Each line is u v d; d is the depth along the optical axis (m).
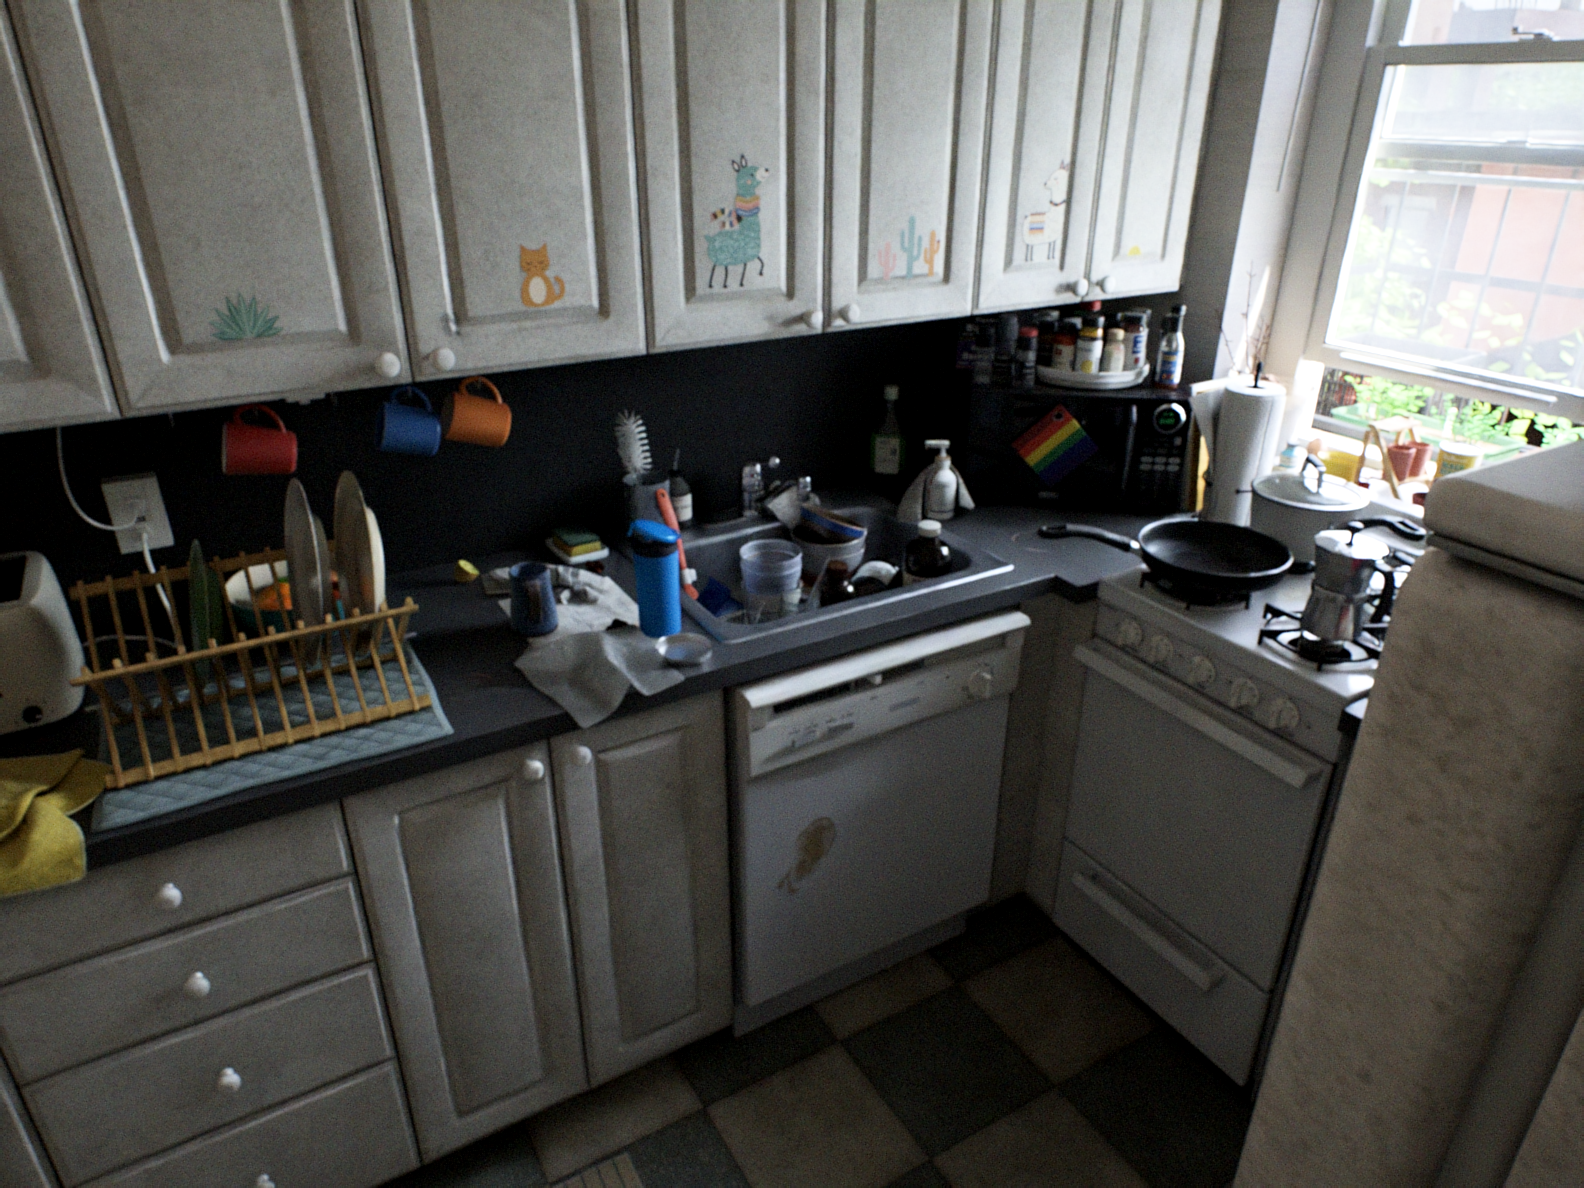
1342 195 2.246
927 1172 1.881
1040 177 2.029
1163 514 2.294
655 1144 1.930
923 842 2.106
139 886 1.351
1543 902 0.244
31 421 1.354
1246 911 1.834
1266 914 1.797
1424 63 2.053
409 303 1.535
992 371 2.299
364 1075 1.647
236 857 1.403
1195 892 1.930
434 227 1.511
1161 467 2.240
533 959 1.738
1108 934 2.168
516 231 1.571
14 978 1.317
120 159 1.305
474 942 1.655
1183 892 1.956
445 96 1.456
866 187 1.848
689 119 1.641
